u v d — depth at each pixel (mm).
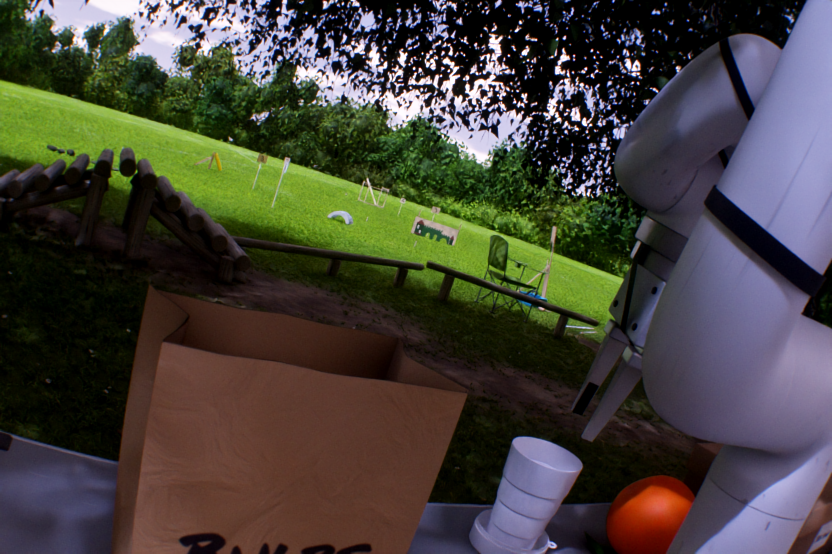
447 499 2088
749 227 220
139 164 4426
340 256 5913
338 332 333
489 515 556
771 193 213
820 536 576
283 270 5376
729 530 282
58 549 297
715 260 238
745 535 275
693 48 1110
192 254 4662
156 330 269
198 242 4126
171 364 216
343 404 259
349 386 259
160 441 220
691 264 254
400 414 276
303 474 256
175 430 223
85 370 1978
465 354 4545
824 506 522
